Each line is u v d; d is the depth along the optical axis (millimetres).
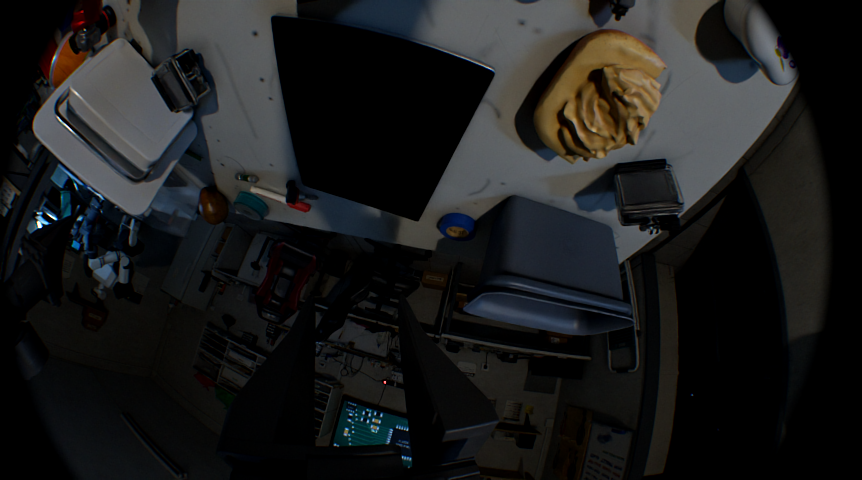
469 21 158
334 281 3362
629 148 209
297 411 89
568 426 2012
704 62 102
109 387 1735
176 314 3301
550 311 359
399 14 163
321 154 336
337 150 322
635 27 114
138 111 205
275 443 64
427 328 3007
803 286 292
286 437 74
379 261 3218
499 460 2256
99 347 1952
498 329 2923
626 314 252
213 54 208
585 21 128
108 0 95
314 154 339
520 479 1935
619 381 1540
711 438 963
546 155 257
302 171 382
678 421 2001
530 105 211
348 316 2689
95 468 581
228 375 2509
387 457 66
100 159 177
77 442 616
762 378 817
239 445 57
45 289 134
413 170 326
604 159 233
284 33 180
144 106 211
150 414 1923
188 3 143
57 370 1047
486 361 2737
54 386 826
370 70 209
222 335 2842
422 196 372
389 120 261
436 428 83
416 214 420
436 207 404
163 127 243
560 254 289
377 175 352
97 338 1940
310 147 327
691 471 1571
